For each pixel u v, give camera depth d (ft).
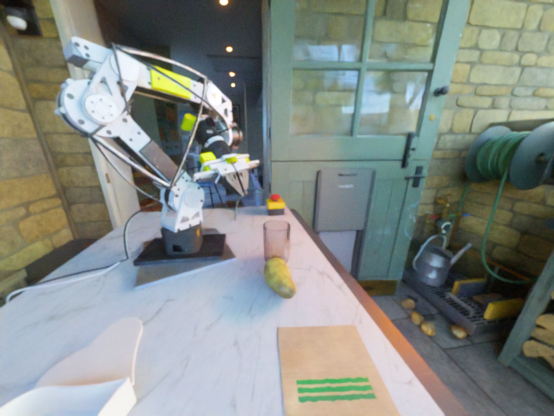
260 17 6.507
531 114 4.714
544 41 4.210
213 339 0.964
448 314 4.275
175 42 8.080
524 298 4.157
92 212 3.964
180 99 1.445
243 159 1.697
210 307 1.153
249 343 0.944
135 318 1.063
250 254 1.700
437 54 3.333
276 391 0.761
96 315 1.104
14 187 3.019
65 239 3.837
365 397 0.738
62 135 3.501
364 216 4.161
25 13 2.829
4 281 1.393
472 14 3.851
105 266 1.545
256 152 14.876
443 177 4.918
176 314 1.107
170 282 1.363
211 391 0.762
